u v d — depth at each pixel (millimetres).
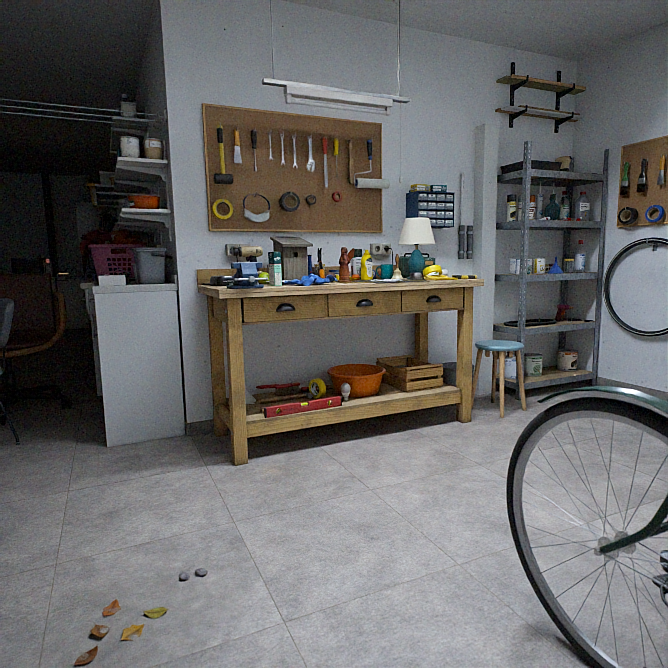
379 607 1486
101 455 2715
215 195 2873
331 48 3081
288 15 2949
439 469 2449
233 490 2265
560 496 2154
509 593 1539
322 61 3067
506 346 3204
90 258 8694
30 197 8228
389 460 2569
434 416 3275
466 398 3113
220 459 2624
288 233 3105
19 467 2579
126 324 2798
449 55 3435
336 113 3144
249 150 2923
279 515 2033
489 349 3211
